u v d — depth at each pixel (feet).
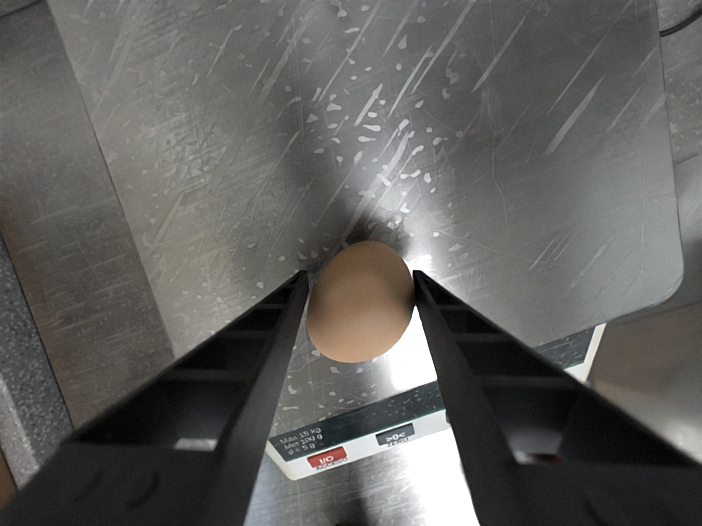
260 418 0.205
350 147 0.416
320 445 0.694
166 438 0.213
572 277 0.432
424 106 0.405
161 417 0.207
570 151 0.407
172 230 0.441
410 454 0.864
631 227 0.419
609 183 0.411
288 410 0.478
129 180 0.433
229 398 0.206
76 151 0.770
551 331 0.445
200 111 0.416
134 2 0.398
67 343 0.849
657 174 0.408
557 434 0.199
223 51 0.403
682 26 0.672
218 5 0.395
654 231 0.419
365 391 0.469
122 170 0.431
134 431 0.190
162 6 0.398
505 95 0.400
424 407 0.665
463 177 0.417
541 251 0.428
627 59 0.388
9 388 0.815
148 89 0.414
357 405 0.473
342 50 0.398
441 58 0.396
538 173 0.413
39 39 0.733
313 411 0.477
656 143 0.402
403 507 0.891
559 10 0.383
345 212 0.429
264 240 0.439
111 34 0.405
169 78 0.411
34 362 0.886
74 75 0.415
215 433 0.221
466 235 0.428
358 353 0.326
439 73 0.398
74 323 0.840
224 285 0.451
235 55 0.403
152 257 0.449
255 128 0.416
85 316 0.835
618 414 0.164
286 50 0.400
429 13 0.388
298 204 0.430
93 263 0.812
